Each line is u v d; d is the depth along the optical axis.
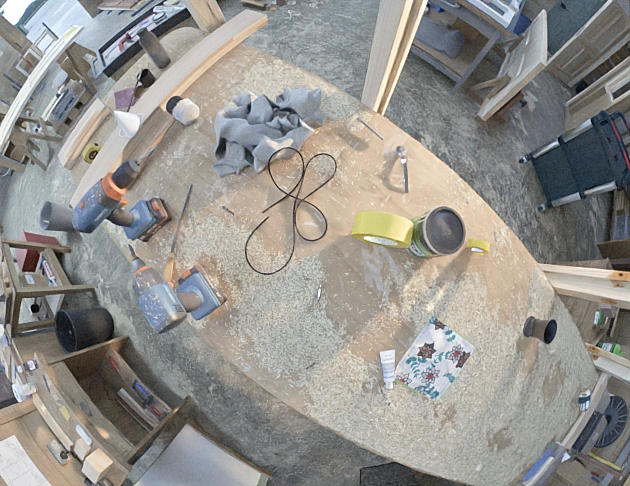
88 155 0.559
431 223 0.460
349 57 1.596
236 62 0.637
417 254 0.549
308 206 0.593
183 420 1.363
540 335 0.473
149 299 0.334
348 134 0.609
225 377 1.398
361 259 0.581
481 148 1.526
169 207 0.596
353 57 1.596
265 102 0.541
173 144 0.612
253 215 0.592
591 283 0.399
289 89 0.572
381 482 1.128
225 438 1.353
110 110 0.628
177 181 0.602
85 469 0.418
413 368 0.554
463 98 1.567
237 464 1.248
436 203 0.593
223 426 1.363
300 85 0.622
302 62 1.591
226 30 0.607
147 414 1.130
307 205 0.593
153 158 0.609
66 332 1.086
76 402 0.645
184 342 1.418
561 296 1.207
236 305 0.573
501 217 1.479
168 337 1.420
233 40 0.616
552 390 0.530
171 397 1.380
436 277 0.576
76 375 0.919
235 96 0.622
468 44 1.395
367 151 0.605
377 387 0.553
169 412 1.161
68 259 1.469
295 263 0.581
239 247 0.583
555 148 1.063
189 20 0.845
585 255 1.445
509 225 1.473
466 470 0.507
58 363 0.714
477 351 0.556
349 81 1.571
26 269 1.070
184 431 1.241
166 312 0.336
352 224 0.589
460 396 0.542
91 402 0.731
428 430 0.535
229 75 0.632
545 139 1.547
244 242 0.585
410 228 0.471
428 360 0.552
